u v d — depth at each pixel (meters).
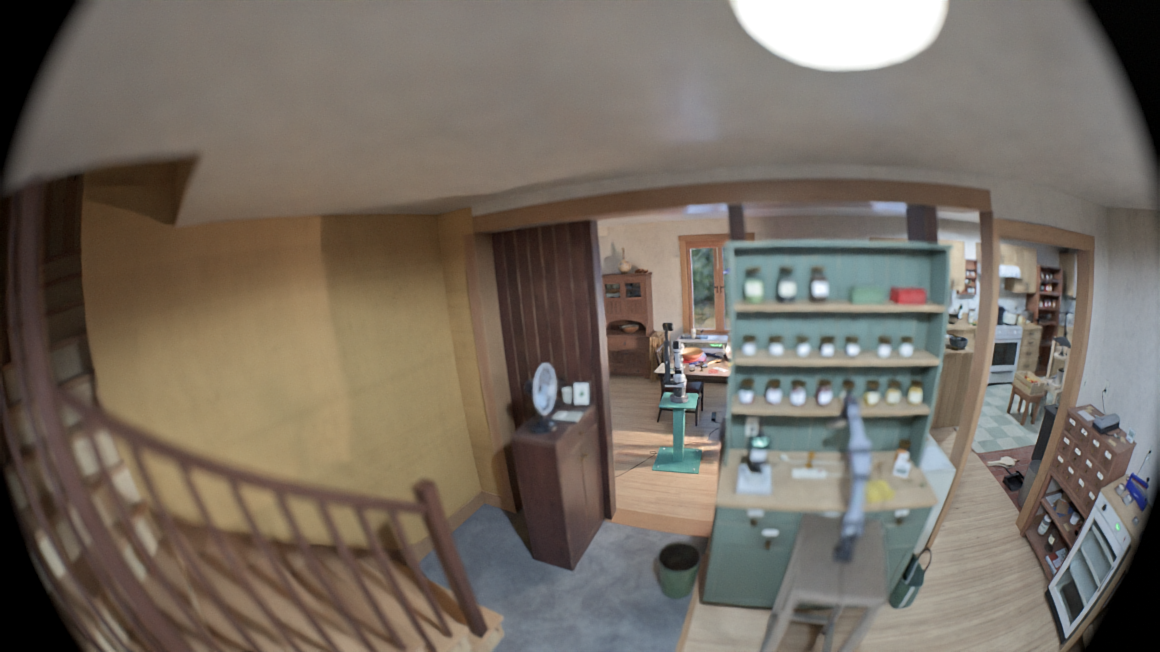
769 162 1.548
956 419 2.699
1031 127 0.390
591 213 2.069
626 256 6.015
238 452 1.221
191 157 0.613
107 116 0.163
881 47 0.311
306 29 0.327
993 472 1.785
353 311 1.936
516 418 2.835
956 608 0.923
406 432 2.286
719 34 0.512
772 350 1.640
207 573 0.778
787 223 4.853
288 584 0.697
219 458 1.116
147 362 0.813
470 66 0.593
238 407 1.255
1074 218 0.681
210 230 1.105
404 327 2.303
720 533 1.568
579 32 0.518
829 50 0.364
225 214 1.084
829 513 1.318
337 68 0.467
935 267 1.258
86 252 0.470
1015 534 1.056
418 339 2.418
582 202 2.077
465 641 1.353
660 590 1.923
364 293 2.007
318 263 1.706
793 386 1.745
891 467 1.415
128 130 0.247
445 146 1.069
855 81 0.596
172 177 0.860
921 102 0.589
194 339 1.055
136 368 0.754
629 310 5.791
